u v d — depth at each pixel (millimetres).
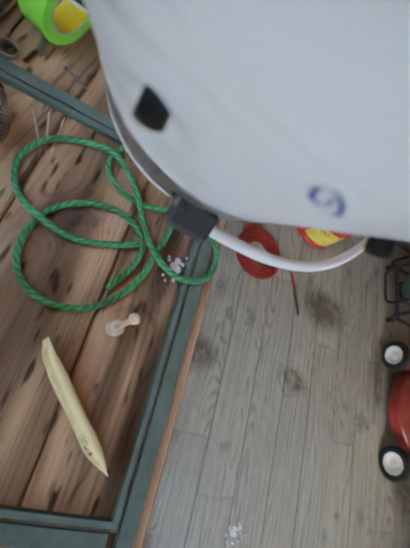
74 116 465
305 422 1600
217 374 1444
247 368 1527
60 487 339
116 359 406
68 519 325
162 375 421
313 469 1543
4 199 395
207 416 1366
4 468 321
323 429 1641
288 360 1658
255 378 1533
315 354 1759
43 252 400
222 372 1462
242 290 1643
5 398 338
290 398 1597
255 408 1487
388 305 2215
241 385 1486
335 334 1878
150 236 465
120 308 427
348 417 1747
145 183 501
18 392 346
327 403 1703
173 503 1201
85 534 328
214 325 1508
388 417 1902
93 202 440
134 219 473
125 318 426
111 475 365
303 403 1627
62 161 445
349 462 1663
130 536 347
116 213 456
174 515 1190
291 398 1600
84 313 403
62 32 475
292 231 1948
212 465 1314
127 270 436
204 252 503
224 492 1305
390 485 1757
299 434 1562
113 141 494
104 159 477
